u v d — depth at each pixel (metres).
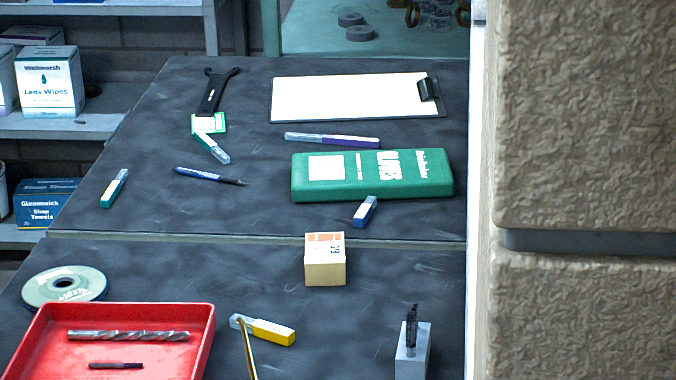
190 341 1.362
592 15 0.268
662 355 0.309
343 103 2.039
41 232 3.493
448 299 1.440
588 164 0.286
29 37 3.431
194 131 1.918
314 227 1.624
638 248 0.299
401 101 2.040
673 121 0.278
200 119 1.991
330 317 1.409
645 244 0.299
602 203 0.290
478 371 0.426
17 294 1.479
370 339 1.363
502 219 0.295
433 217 1.642
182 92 2.122
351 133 1.927
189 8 3.039
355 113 1.995
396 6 2.634
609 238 0.299
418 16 2.516
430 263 1.523
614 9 0.267
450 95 2.072
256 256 1.553
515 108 0.281
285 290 1.470
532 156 0.286
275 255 1.554
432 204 1.680
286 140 1.907
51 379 1.299
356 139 1.871
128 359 1.332
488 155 0.364
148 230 1.630
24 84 3.287
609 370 0.313
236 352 1.346
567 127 0.282
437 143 1.879
